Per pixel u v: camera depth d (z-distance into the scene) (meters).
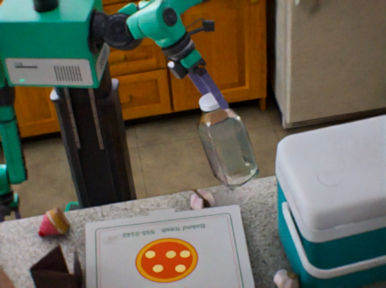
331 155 1.566
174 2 1.693
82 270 1.760
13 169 2.286
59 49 1.907
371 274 1.644
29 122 3.266
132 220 1.803
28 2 1.925
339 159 1.556
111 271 1.697
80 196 2.566
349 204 1.468
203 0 1.768
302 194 1.497
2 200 2.334
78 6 1.891
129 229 1.784
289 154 1.577
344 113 3.299
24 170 2.301
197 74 1.621
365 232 1.528
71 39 1.881
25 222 1.880
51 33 1.875
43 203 3.175
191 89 3.296
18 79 1.993
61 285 1.652
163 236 1.761
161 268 1.694
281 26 3.060
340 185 1.504
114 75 3.168
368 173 1.522
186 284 1.658
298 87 3.153
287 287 1.622
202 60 1.622
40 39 1.893
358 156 1.558
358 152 1.567
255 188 1.910
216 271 1.678
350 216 1.482
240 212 1.856
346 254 1.567
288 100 3.197
